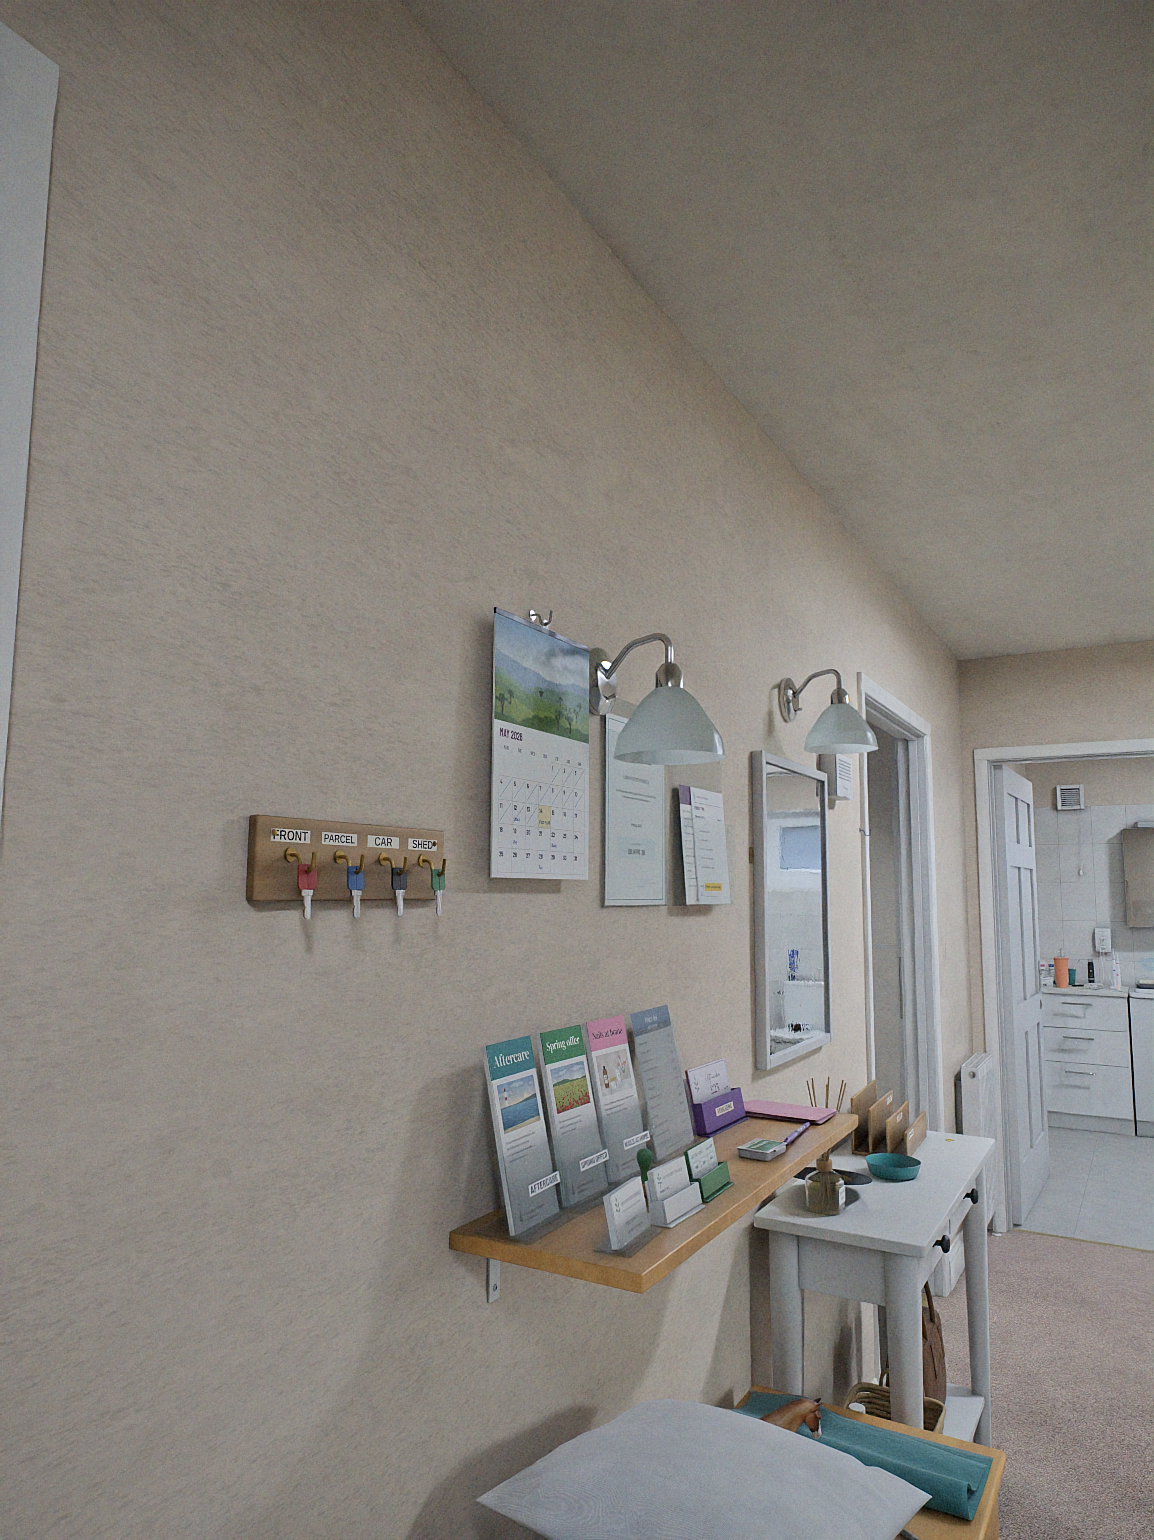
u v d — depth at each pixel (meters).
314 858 0.926
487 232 1.321
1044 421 2.227
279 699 0.961
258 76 0.979
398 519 1.130
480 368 1.290
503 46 1.247
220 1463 0.857
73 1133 0.757
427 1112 1.120
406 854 1.091
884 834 4.033
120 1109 0.792
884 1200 2.009
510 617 1.276
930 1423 2.101
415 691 1.141
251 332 0.954
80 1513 0.747
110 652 0.806
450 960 1.171
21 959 0.730
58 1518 0.732
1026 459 2.422
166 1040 0.832
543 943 1.350
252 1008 0.913
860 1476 1.127
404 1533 1.052
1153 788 6.332
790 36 1.229
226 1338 0.869
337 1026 1.005
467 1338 1.161
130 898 0.810
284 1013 0.946
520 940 1.301
